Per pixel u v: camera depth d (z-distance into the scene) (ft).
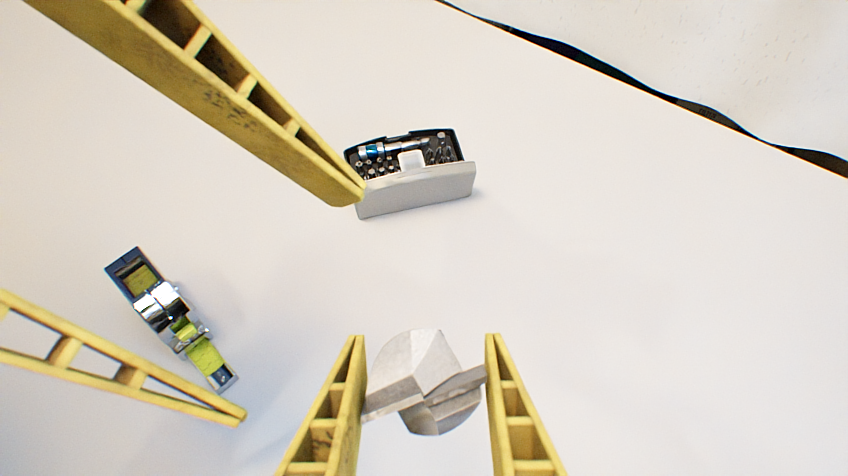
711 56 1.943
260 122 0.464
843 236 1.839
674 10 1.886
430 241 1.861
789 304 1.737
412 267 1.820
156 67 0.456
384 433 1.588
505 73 2.188
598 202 1.916
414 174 1.734
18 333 1.747
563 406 1.612
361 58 2.240
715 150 2.003
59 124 2.117
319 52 2.259
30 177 2.011
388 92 2.157
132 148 2.060
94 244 1.883
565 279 1.790
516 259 1.825
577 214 1.896
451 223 1.891
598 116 2.083
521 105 2.114
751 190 1.925
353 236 1.876
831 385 1.624
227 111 0.471
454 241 1.860
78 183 1.995
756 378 1.637
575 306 1.748
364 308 1.759
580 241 1.850
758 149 2.001
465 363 1.674
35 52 2.288
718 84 2.009
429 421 0.519
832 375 1.637
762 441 1.559
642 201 1.914
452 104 2.124
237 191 1.966
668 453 1.550
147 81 0.483
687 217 1.882
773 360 1.660
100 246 1.879
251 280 1.811
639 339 1.696
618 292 1.766
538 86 2.155
